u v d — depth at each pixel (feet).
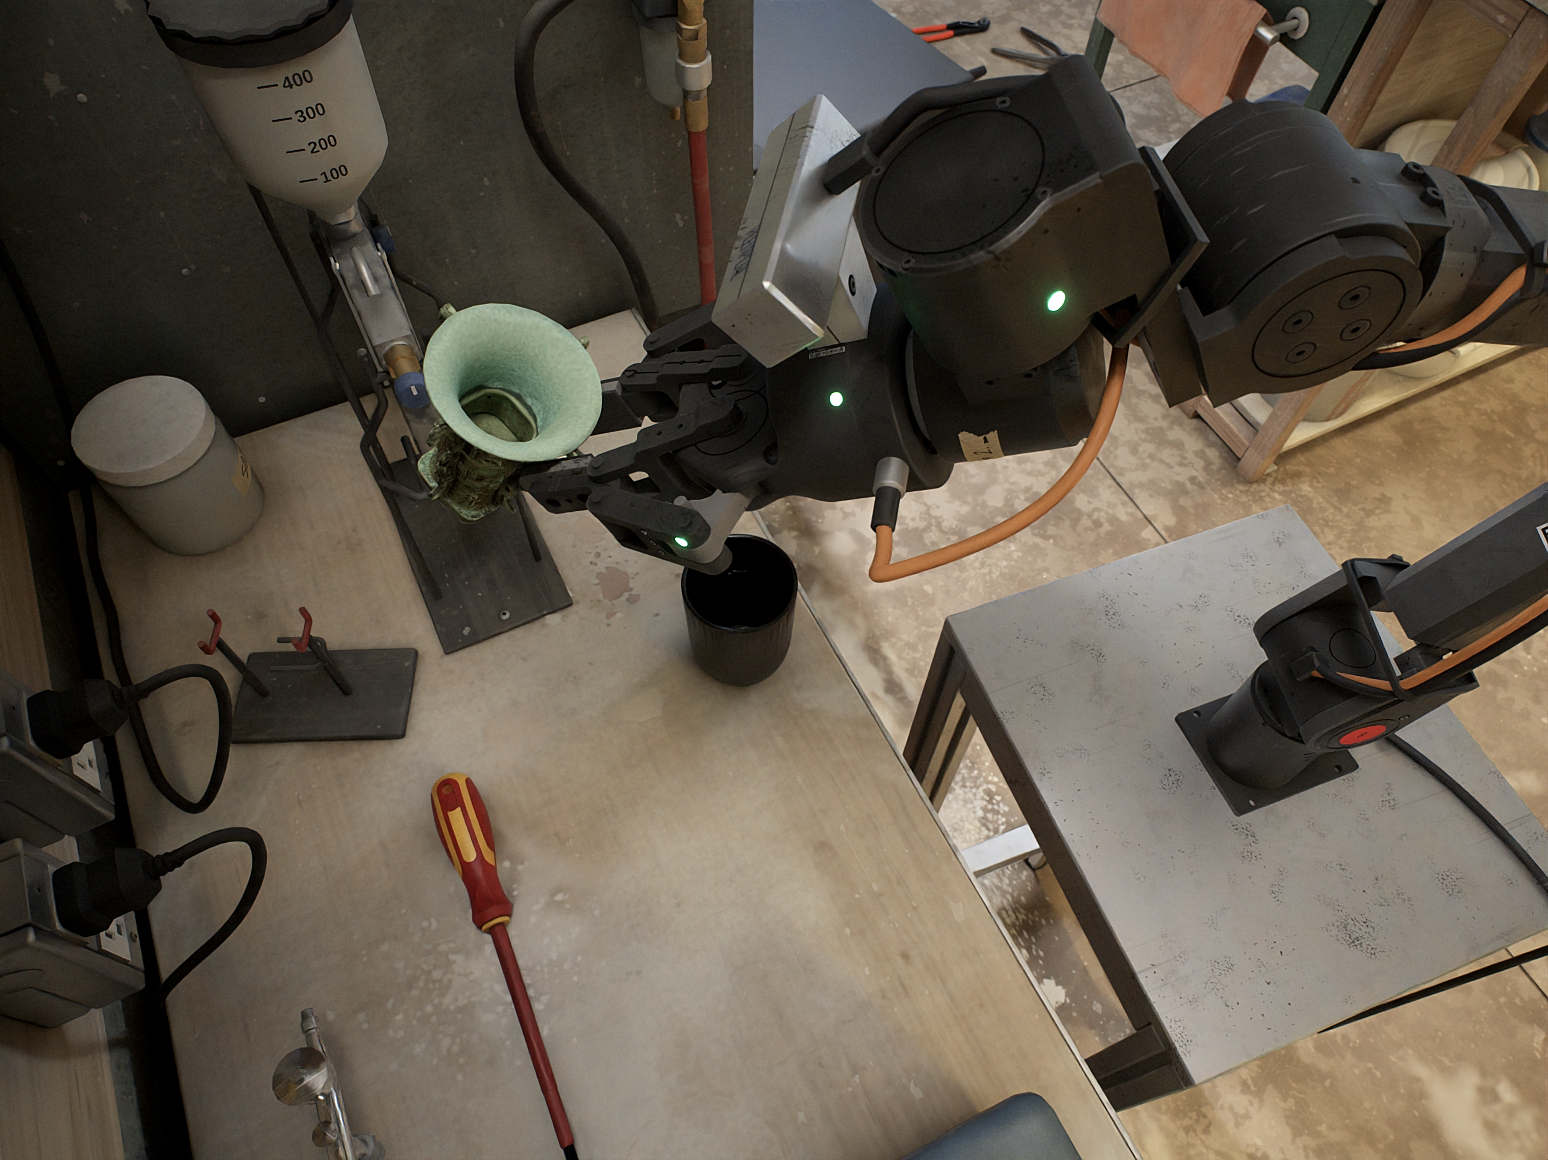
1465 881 2.311
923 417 1.147
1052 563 6.170
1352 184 0.981
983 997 2.157
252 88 1.656
